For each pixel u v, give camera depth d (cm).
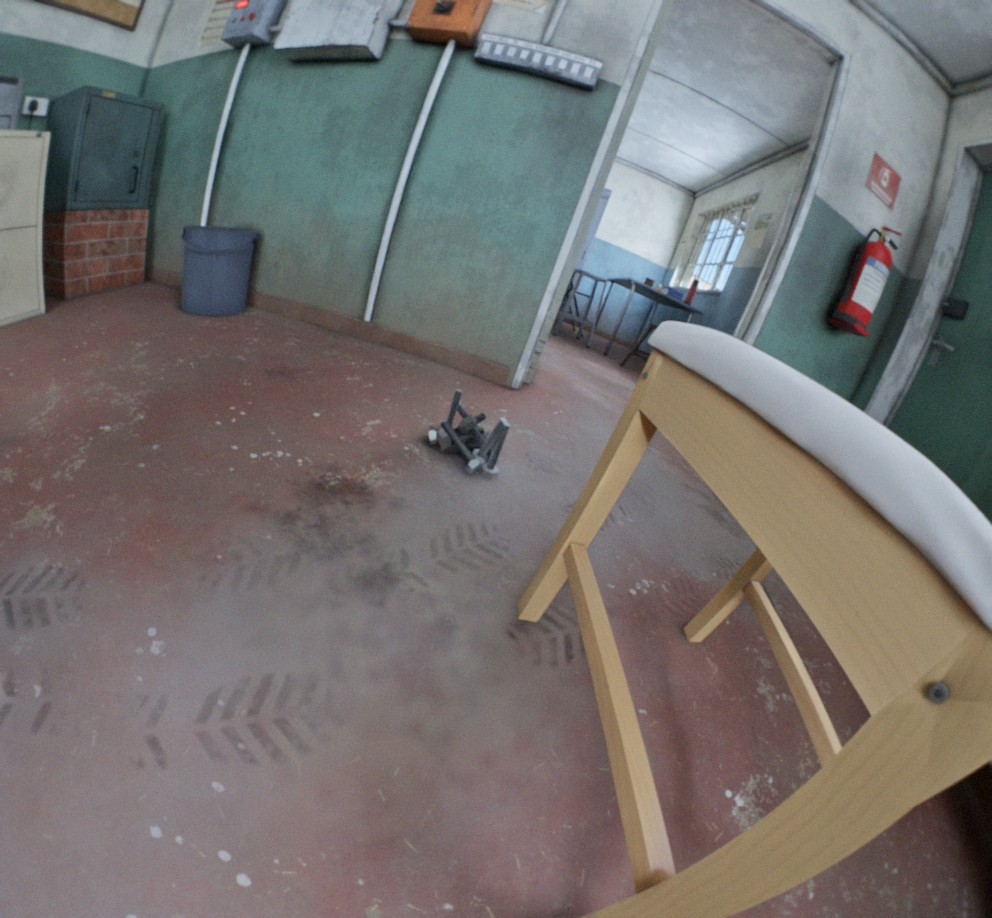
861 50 46.7
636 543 77.3
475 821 25.5
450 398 113.7
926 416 87.2
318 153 106.2
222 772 21.0
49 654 18.7
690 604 64.1
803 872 6.1
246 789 20.8
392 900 16.7
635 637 53.4
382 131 101.3
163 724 21.6
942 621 6.6
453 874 20.2
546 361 207.7
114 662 23.2
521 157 102.5
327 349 118.3
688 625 56.7
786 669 34.1
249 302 137.0
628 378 258.1
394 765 28.5
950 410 75.4
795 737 39.0
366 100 95.2
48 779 10.0
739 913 15.9
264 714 27.8
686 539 85.6
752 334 117.7
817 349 113.9
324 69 88.1
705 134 221.6
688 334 28.3
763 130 170.7
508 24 76.6
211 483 51.1
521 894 19.4
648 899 11.7
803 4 45.0
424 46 83.3
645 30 70.8
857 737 8.0
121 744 17.5
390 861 20.0
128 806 13.4
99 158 70.8
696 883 10.1
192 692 25.9
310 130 101.4
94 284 99.7
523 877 21.0
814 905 13.9
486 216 114.0
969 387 66.9
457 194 111.2
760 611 42.9
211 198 115.5
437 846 22.4
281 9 70.0
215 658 30.2
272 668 32.5
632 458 37.1
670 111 211.7
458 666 41.4
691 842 24.9
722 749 37.0
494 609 51.1
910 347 91.0
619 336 472.3
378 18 70.0
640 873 13.9
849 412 13.7
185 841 14.0
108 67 56.5
